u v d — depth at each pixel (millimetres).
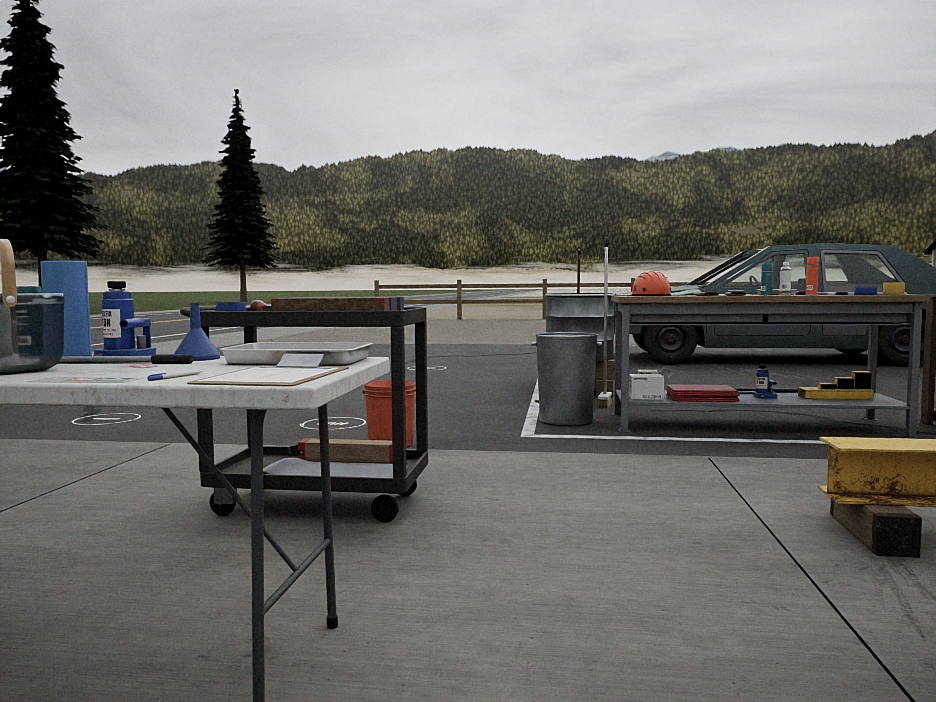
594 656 1802
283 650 1844
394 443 2748
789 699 1608
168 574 2341
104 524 2845
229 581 2281
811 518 2852
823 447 4092
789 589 2189
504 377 7367
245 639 1903
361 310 2782
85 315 1969
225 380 1430
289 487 2821
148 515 2955
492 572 2337
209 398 1385
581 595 2158
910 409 4322
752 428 4650
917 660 1771
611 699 1614
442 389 6536
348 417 5158
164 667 1765
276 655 1819
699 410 5330
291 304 2815
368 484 2774
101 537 2696
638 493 3214
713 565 2381
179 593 2194
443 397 6060
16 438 4515
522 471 3612
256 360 1750
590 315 5899
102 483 3449
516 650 1834
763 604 2088
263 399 1369
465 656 1807
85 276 1970
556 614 2034
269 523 2842
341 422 4968
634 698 1617
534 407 5520
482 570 2354
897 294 4291
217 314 2801
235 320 2792
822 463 3726
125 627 1976
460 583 2252
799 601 2105
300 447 3197
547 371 4785
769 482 3376
